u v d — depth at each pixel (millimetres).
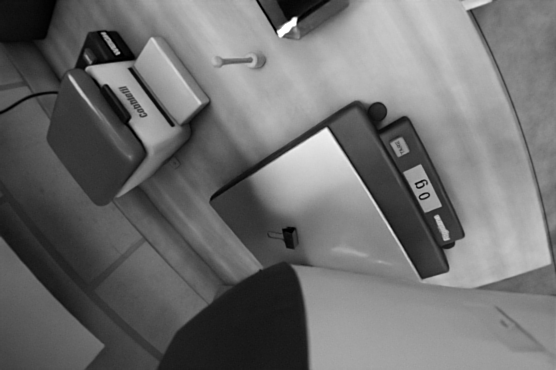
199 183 474
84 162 340
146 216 528
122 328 411
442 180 321
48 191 403
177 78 347
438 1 228
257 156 401
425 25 244
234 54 331
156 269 516
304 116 344
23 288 241
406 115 299
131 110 329
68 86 277
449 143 296
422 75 271
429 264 345
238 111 373
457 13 227
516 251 328
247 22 305
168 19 334
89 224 444
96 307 393
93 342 277
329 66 301
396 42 263
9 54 396
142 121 337
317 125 316
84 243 422
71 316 271
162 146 356
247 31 310
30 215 363
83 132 308
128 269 469
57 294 352
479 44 233
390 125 292
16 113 394
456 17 229
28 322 231
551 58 769
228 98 367
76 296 374
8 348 207
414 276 355
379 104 297
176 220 557
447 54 251
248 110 367
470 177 306
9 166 359
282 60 316
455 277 388
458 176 311
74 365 248
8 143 368
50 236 379
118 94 321
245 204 394
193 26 328
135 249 499
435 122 290
